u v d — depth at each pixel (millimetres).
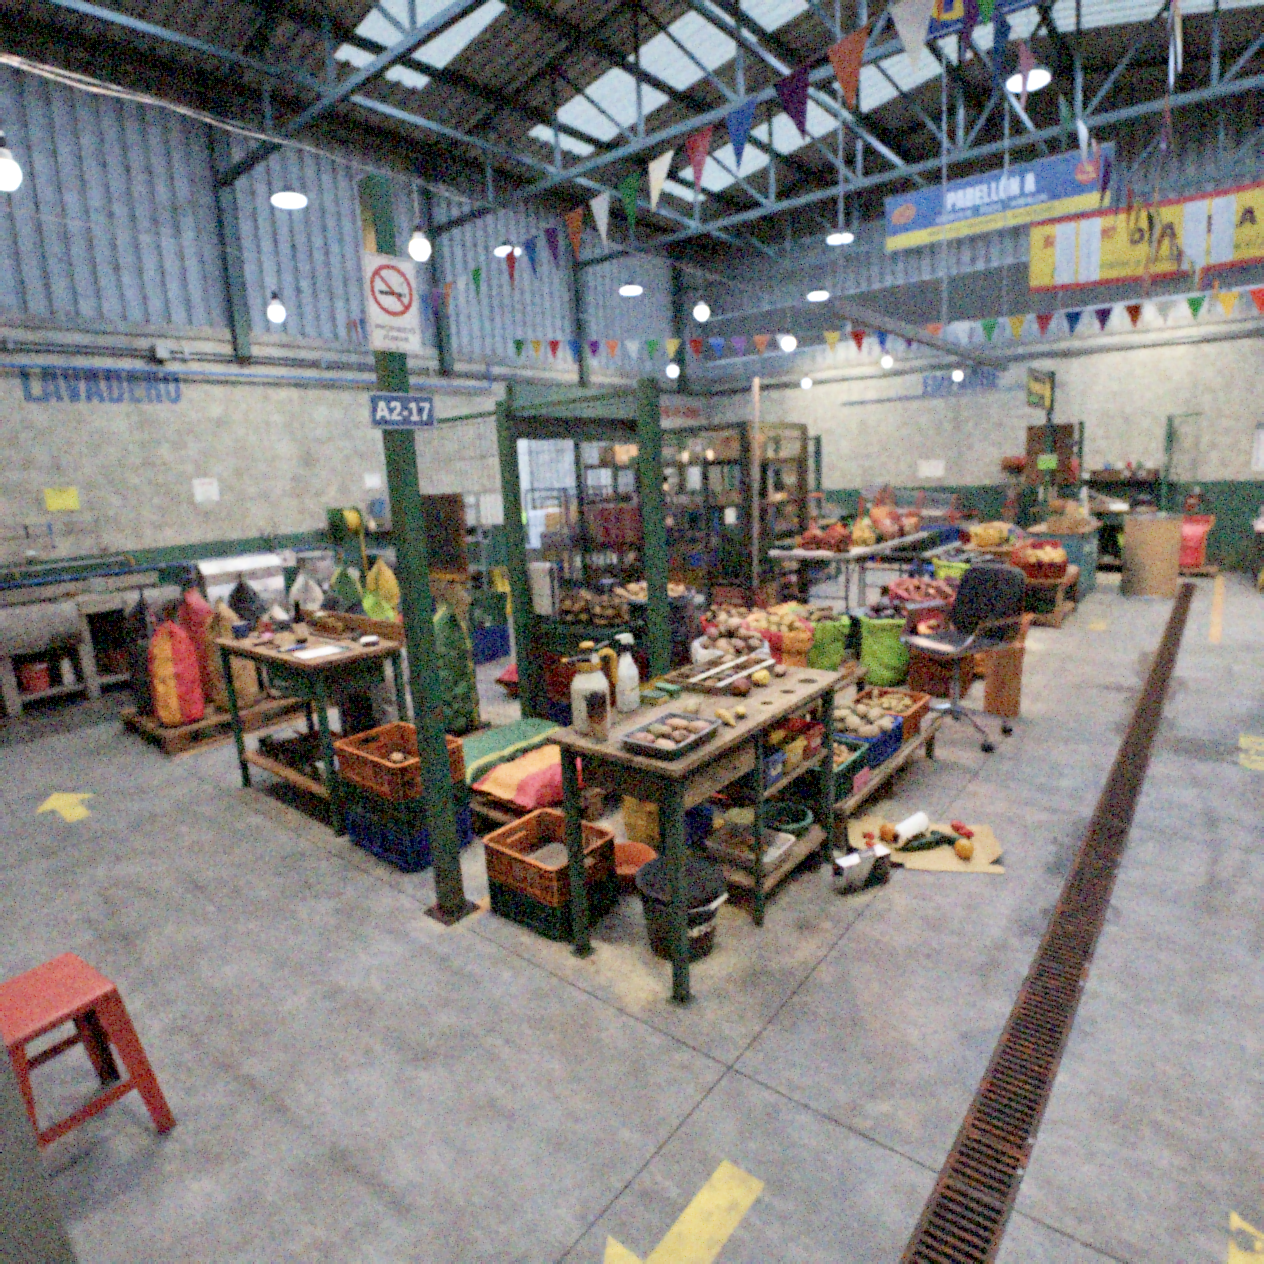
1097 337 9892
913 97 9491
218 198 7091
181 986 2449
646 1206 1619
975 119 10352
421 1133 1842
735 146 3027
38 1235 1104
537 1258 1513
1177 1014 2064
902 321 11601
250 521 7745
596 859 2722
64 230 6315
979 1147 1706
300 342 7949
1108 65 8462
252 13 6205
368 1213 1627
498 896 2784
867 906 2727
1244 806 3252
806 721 2951
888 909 2693
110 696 6295
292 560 7561
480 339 9997
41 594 6310
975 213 7541
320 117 5942
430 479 9437
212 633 5024
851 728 3496
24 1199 1087
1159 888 2688
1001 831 3202
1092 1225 1491
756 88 8745
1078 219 6987
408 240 8966
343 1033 2209
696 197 9522
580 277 10992
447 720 4388
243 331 7388
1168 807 3301
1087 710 4637
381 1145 1809
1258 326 8762
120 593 6403
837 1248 1496
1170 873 2779
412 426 2477
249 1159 1775
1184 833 3064
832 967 2397
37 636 5865
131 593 6390
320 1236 1574
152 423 6932
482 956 2557
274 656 3523
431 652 2625
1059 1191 1575
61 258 6302
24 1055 1606
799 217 12321
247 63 5752
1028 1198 1567
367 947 2635
